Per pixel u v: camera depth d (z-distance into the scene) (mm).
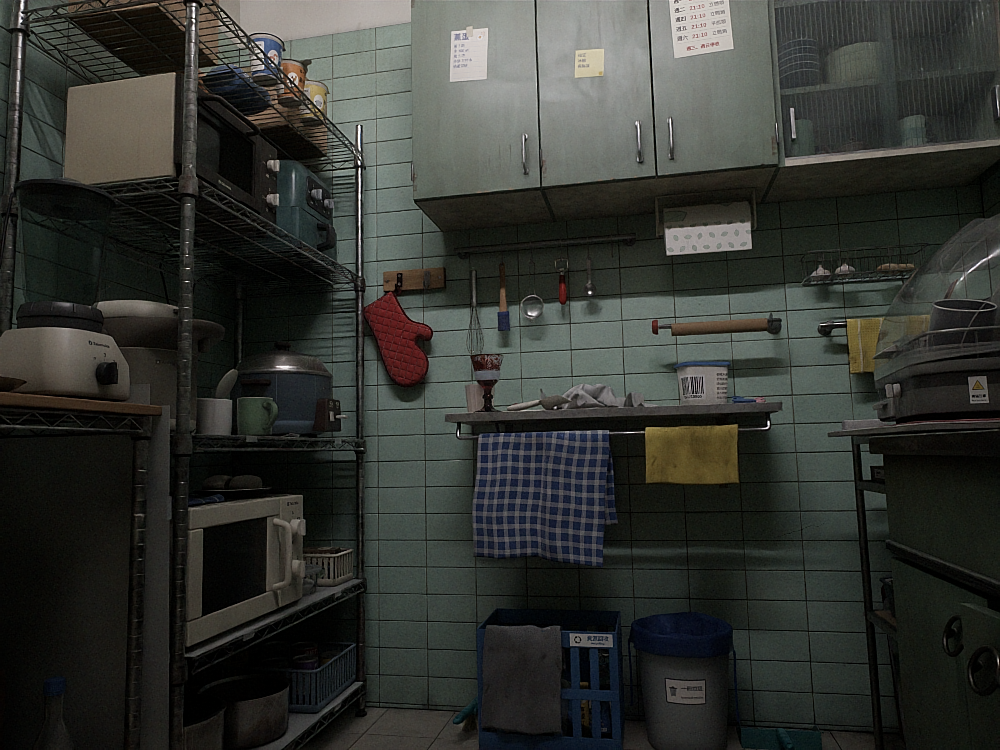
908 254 1988
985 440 815
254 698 1812
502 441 1889
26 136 1611
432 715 2091
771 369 2037
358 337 2218
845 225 2036
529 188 1927
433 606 2167
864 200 2032
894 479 1185
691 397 1911
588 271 2123
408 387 2254
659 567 2045
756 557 1995
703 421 2061
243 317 2324
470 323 2180
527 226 2228
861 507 1797
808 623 1951
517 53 1972
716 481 1759
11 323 1468
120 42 1637
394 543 2212
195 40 1435
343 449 2026
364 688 2104
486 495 1885
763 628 1972
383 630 2191
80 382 1148
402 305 2286
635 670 2030
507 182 1940
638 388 2108
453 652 2141
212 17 1733
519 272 2218
